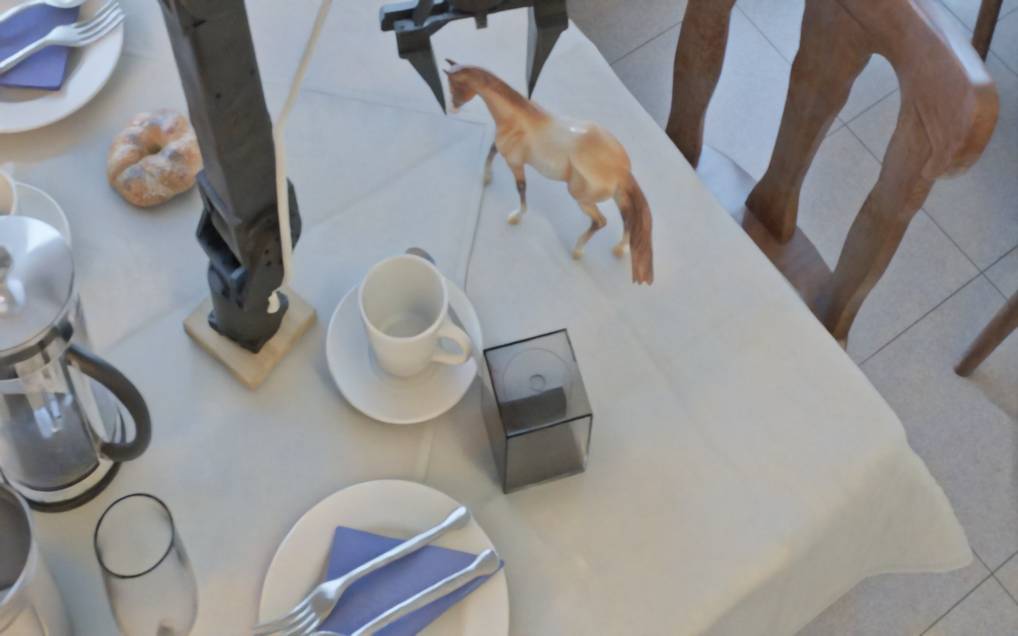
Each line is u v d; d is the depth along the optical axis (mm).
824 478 1177
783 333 1251
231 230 1099
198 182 1116
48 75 1342
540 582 1120
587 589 1118
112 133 1341
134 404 1026
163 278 1257
